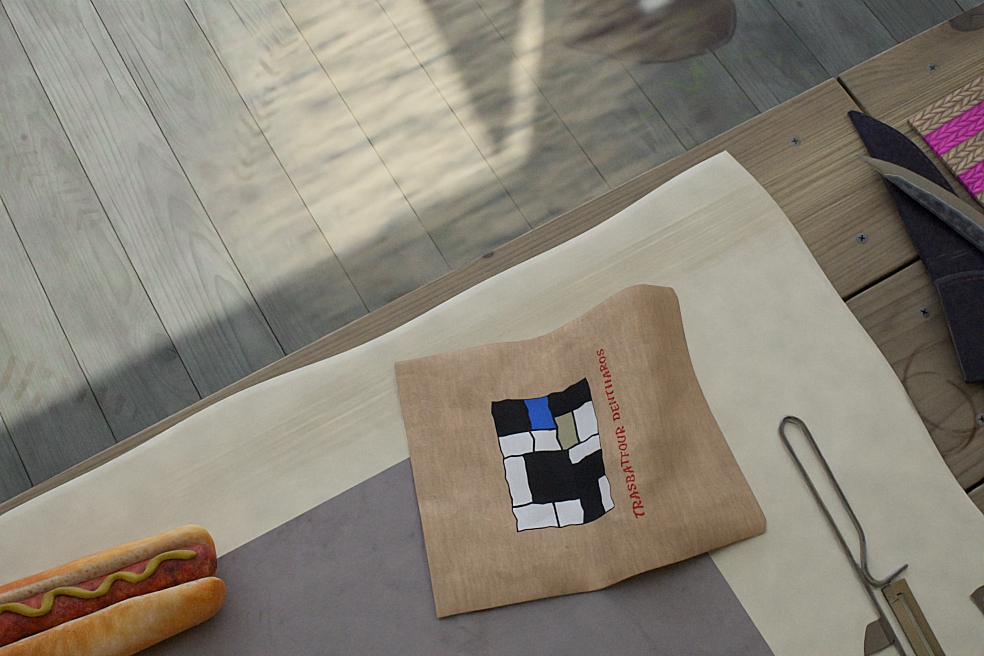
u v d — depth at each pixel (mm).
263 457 957
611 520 910
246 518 940
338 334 992
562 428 953
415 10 2207
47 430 1947
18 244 2068
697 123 2104
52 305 2025
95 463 960
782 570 912
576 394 953
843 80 1061
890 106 1050
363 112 2134
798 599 903
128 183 2102
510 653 896
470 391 959
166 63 2186
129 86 2172
